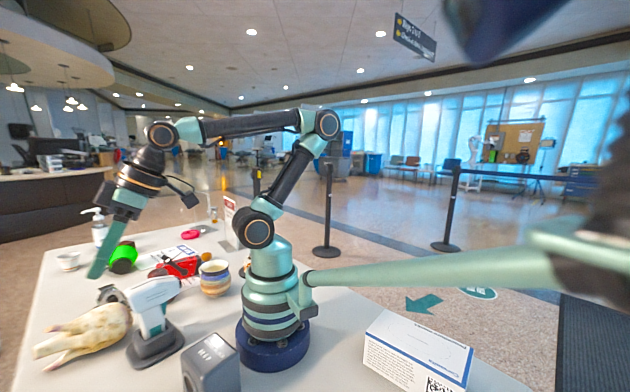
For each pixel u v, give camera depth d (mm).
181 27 4921
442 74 7004
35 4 4754
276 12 4249
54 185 3263
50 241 3006
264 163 12461
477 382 516
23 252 2718
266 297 508
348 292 814
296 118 491
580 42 5160
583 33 4989
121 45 5993
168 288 558
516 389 507
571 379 1383
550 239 119
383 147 9622
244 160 14208
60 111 8901
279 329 524
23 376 515
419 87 7534
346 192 6464
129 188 375
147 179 381
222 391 438
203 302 744
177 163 13467
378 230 3660
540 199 6212
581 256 111
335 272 350
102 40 6201
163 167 407
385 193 6466
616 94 5505
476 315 1861
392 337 512
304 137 517
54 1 4600
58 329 511
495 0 95
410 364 474
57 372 521
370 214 4488
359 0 3847
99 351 569
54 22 5421
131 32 5282
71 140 3682
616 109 5529
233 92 11243
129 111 17691
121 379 504
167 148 394
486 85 6631
